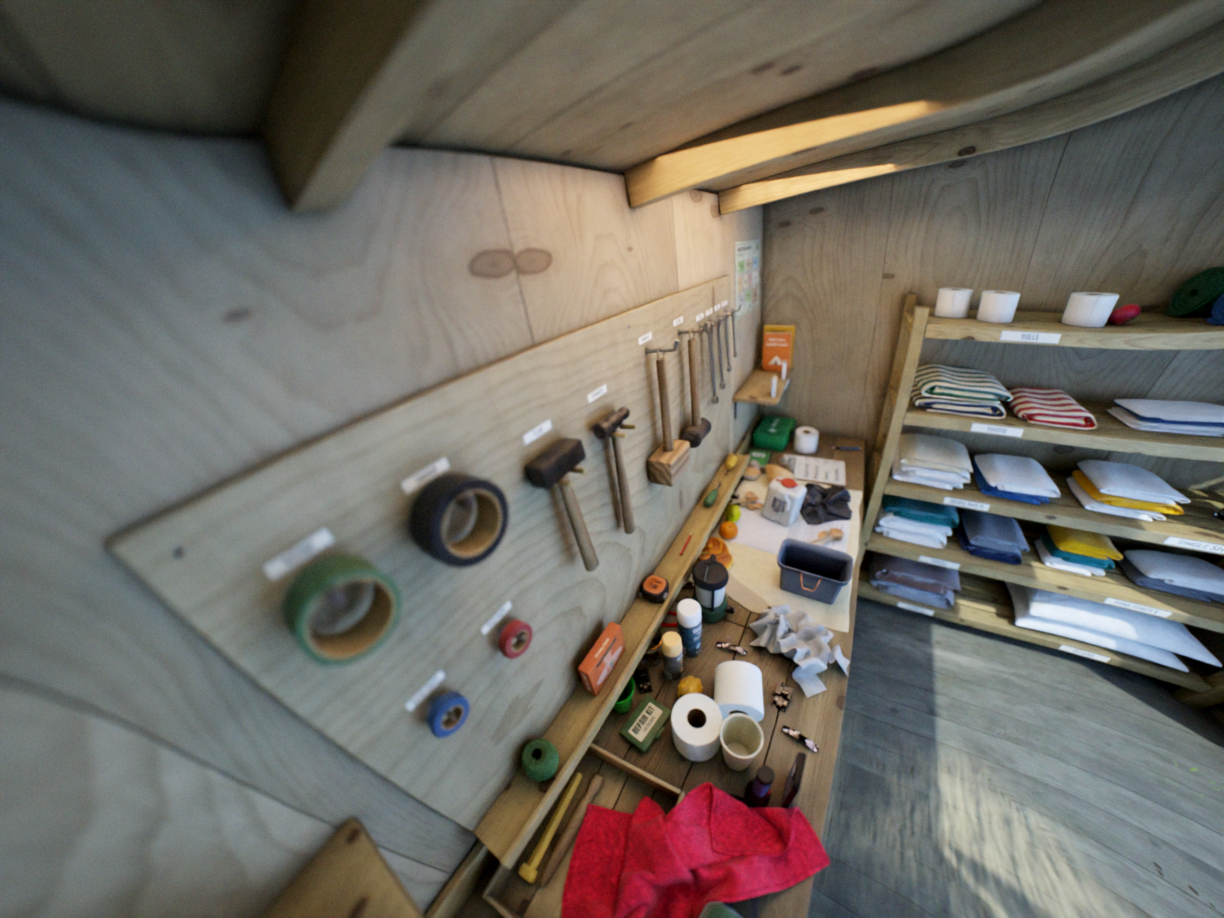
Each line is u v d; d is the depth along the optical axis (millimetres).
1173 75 539
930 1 271
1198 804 1000
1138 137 878
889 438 1415
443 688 484
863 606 1908
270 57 181
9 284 166
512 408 515
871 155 820
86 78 164
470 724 538
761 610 1070
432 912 511
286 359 294
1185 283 927
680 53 303
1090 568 1247
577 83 322
